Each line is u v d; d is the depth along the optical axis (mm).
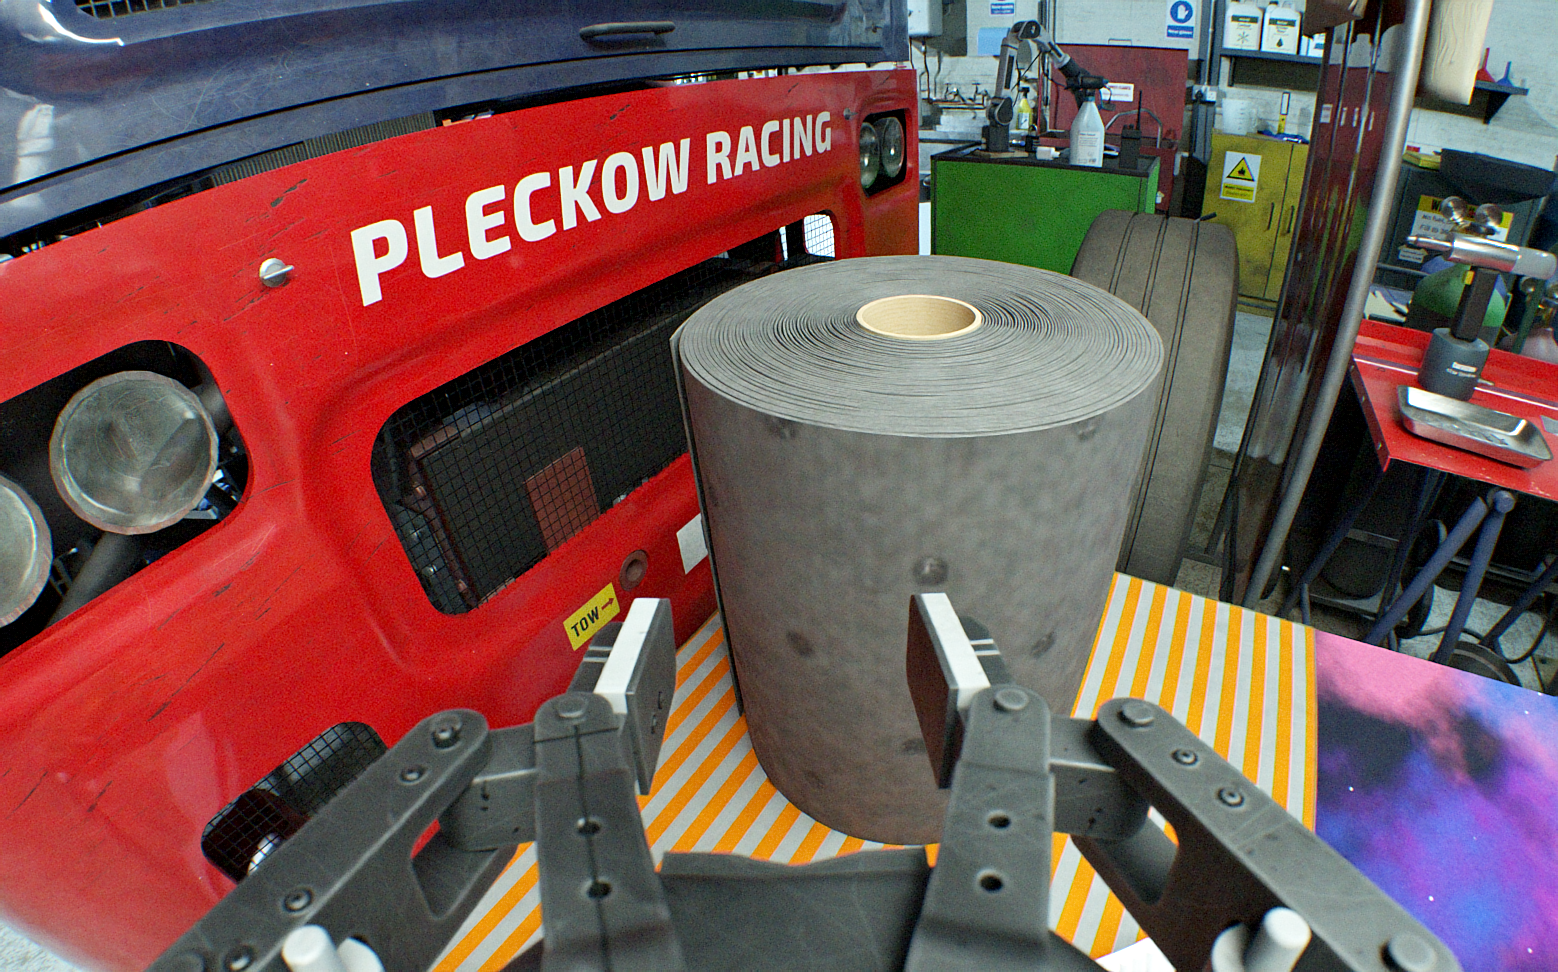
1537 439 745
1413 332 1046
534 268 738
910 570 354
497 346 744
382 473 900
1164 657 659
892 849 73
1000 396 335
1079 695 634
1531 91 2276
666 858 72
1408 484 1224
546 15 695
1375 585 1379
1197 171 3543
